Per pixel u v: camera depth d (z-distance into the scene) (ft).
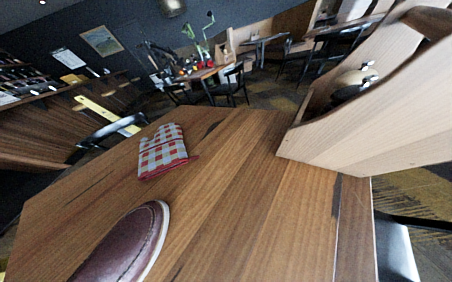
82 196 1.023
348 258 0.428
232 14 9.958
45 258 0.703
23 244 0.813
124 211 0.807
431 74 0.213
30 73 9.952
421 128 0.293
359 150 0.446
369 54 0.594
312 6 7.107
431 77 0.216
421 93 0.240
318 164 0.675
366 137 0.384
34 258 0.720
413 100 0.255
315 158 0.634
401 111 0.281
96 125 7.686
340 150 0.493
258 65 11.713
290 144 0.623
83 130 6.866
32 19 8.320
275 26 10.491
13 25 8.281
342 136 0.424
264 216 0.586
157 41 10.656
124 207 0.831
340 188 0.594
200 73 4.315
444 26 0.255
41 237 0.819
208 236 0.583
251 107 5.714
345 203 0.545
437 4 0.420
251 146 0.963
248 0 9.416
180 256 0.552
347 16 4.571
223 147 1.038
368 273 0.395
